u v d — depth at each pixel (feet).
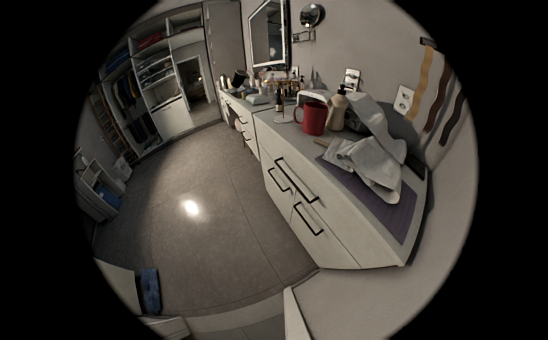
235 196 3.594
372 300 0.300
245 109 2.054
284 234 2.755
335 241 1.036
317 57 1.704
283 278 1.981
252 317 1.256
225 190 3.758
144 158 5.552
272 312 1.372
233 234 2.759
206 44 4.023
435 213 0.351
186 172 4.423
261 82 3.750
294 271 2.085
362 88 1.354
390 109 1.107
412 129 0.899
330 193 0.884
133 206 2.962
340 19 0.778
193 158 5.074
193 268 1.964
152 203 3.230
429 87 0.412
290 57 2.278
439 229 0.223
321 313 0.493
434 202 0.432
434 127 0.564
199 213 3.143
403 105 0.888
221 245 2.525
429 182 0.693
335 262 1.173
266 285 1.867
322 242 1.337
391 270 0.420
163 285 1.320
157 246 2.127
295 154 1.157
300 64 2.174
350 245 0.817
